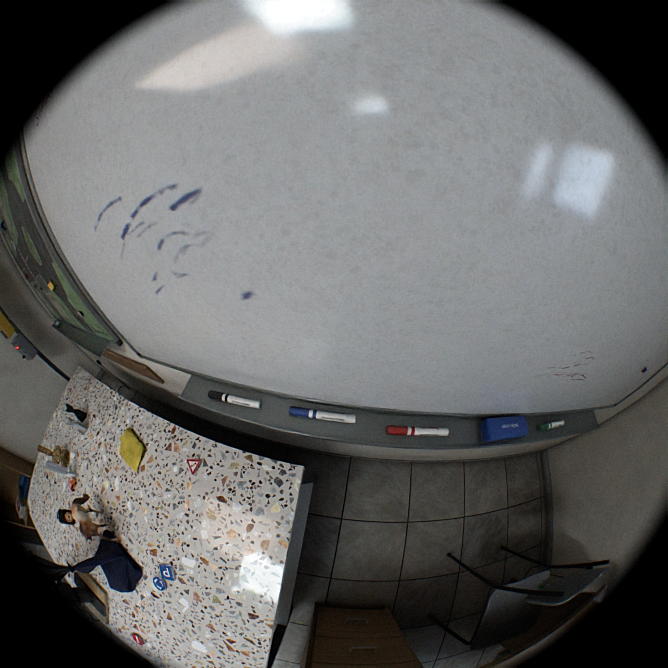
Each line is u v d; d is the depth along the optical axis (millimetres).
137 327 302
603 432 444
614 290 80
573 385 221
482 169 76
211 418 1021
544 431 305
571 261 91
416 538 748
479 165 75
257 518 343
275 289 184
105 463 327
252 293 192
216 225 135
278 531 327
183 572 194
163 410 1211
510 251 110
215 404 373
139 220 126
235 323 234
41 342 557
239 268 169
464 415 346
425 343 208
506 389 259
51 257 153
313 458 1103
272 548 296
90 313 305
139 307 245
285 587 449
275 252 152
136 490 312
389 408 363
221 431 1172
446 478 980
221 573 224
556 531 429
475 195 90
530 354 188
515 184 74
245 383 384
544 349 175
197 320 244
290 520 349
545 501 679
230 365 332
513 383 243
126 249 155
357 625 296
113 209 110
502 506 771
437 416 359
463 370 235
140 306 242
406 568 622
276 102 64
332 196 113
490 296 146
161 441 434
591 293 99
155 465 381
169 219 129
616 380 177
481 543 636
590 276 89
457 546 664
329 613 386
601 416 396
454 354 214
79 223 112
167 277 187
